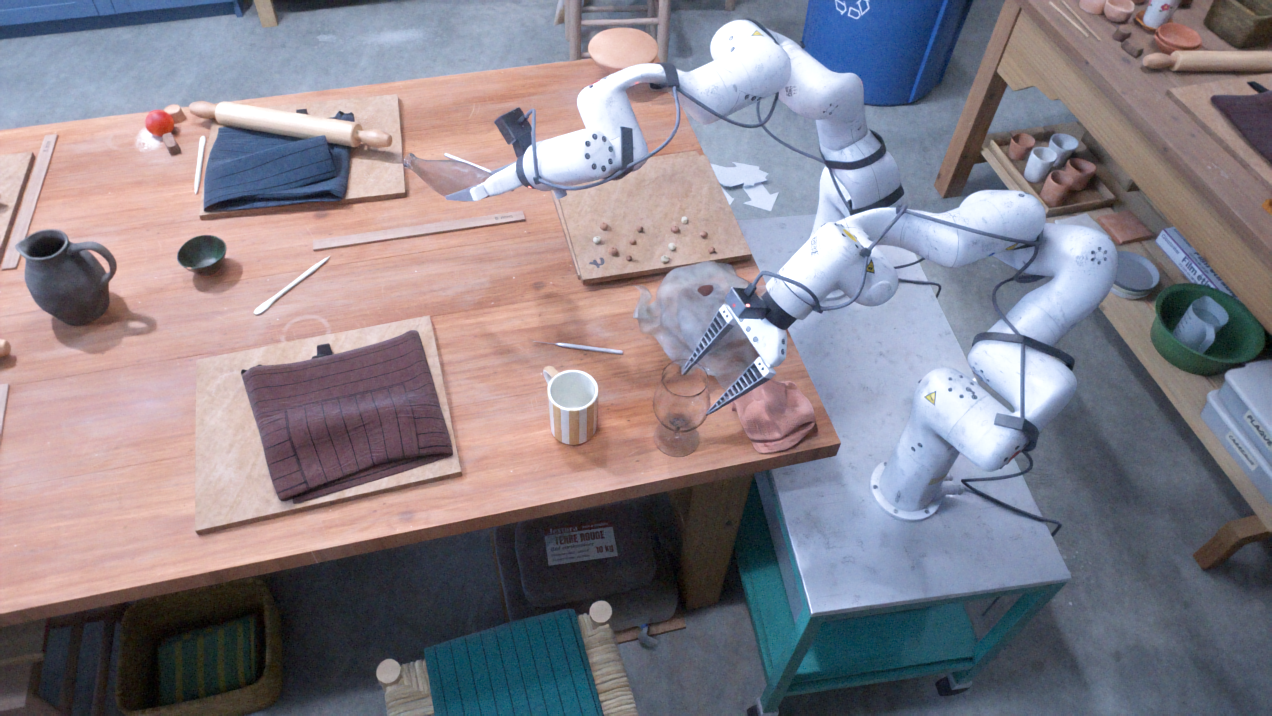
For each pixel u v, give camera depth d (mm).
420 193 1835
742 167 3080
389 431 1421
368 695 1941
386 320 1619
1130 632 2083
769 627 1839
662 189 1823
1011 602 2121
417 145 1930
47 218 1757
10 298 1624
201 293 1646
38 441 1437
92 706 1773
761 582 1900
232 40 3476
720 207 1795
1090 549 2215
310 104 1987
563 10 3581
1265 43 2291
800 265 1259
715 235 1744
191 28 3520
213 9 3556
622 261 1692
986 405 1336
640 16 3670
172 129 1918
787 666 1642
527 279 1693
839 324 1844
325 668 1974
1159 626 2094
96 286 1552
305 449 1401
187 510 1369
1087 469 2362
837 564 1508
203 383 1502
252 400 1461
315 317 1619
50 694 1918
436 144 1934
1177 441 2427
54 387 1504
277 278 1675
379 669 1534
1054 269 1376
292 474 1379
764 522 1990
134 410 1480
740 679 1989
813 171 3088
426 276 1690
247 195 1764
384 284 1674
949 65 3520
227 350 1565
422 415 1440
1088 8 2356
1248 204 1897
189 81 3303
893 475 1529
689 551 1928
